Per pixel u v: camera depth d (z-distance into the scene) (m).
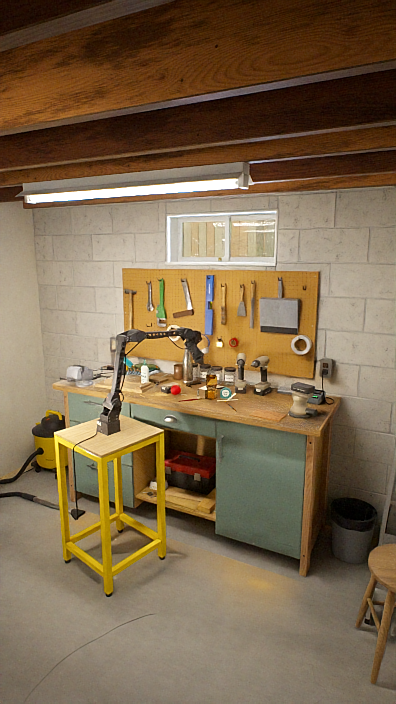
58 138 1.745
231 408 2.531
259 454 2.459
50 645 2.043
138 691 1.828
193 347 2.818
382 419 2.661
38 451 3.497
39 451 3.505
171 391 2.730
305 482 2.366
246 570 2.530
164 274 3.126
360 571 2.522
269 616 2.208
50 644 2.048
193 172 1.851
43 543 2.765
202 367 3.027
